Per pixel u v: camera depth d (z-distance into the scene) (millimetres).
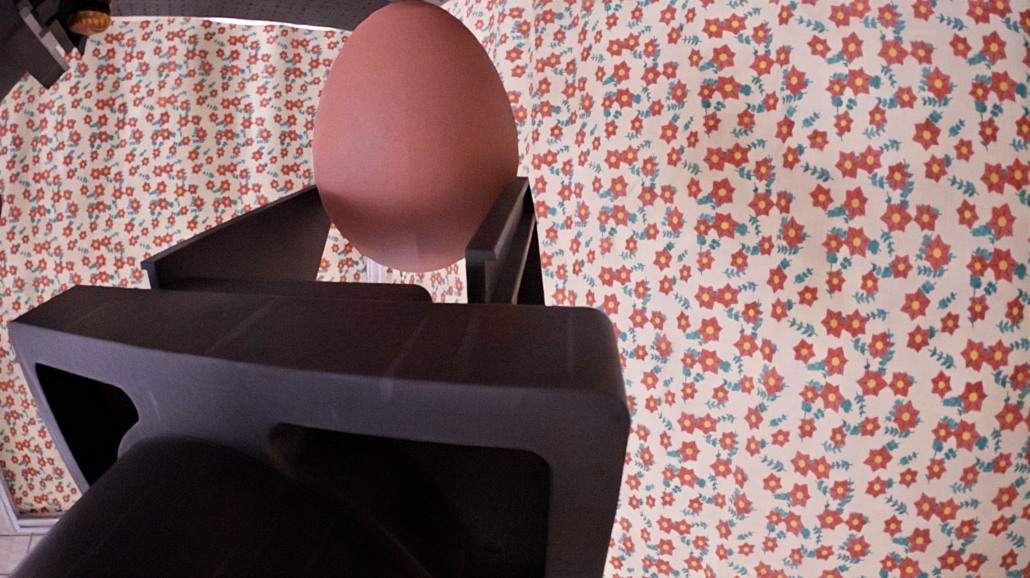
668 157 460
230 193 823
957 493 224
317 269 142
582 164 555
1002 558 178
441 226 121
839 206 322
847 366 316
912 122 256
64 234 624
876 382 292
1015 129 185
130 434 55
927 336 263
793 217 348
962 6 201
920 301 267
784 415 363
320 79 881
